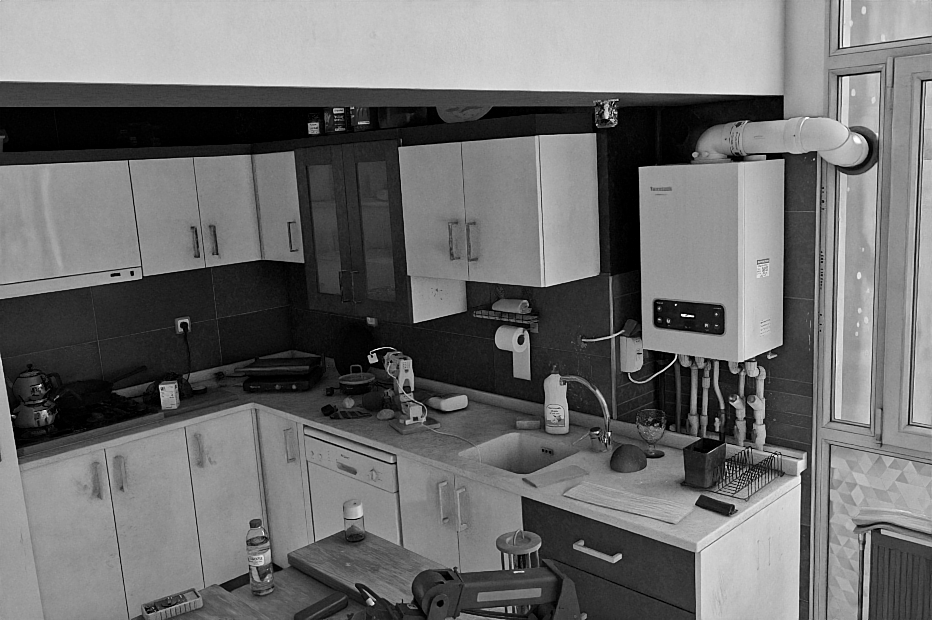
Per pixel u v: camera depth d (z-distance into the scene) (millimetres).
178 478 3666
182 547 3709
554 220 2877
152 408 3697
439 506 2969
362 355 4168
